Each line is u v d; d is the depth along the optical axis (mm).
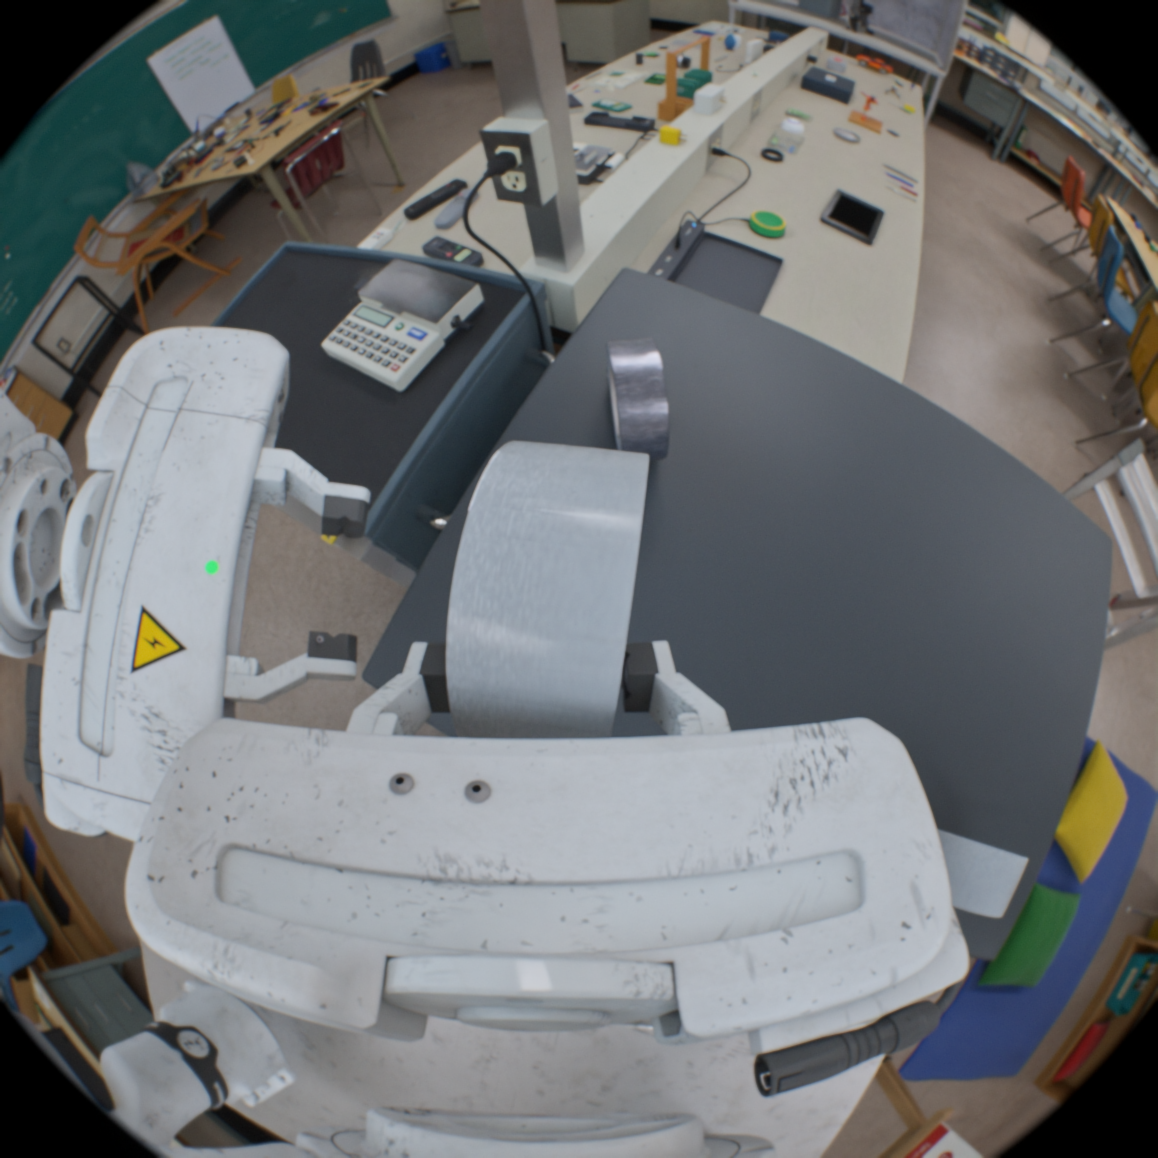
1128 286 1182
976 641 389
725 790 105
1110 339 1461
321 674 157
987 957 295
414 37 2478
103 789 96
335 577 1546
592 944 78
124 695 110
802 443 455
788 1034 65
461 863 90
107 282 1857
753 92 880
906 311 772
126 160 1358
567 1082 317
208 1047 247
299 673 150
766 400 470
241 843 85
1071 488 800
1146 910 789
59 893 1181
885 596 410
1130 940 741
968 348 1593
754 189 891
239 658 140
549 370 498
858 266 809
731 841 94
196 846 81
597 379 490
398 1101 310
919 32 1359
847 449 449
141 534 126
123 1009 784
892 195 884
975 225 1833
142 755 108
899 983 69
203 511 140
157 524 130
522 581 138
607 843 95
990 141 2190
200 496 140
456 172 991
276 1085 301
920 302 1668
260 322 688
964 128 2271
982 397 1528
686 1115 56
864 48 1964
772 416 464
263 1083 269
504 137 425
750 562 429
